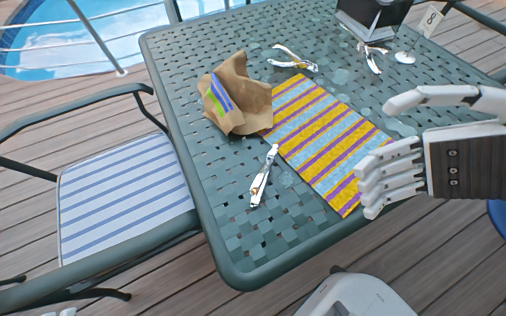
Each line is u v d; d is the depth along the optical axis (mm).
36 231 1082
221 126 455
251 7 794
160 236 437
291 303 907
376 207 234
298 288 935
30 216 1123
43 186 1211
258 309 898
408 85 561
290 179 423
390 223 1073
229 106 447
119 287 949
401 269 966
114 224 630
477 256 988
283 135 475
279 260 349
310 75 586
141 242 429
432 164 213
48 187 1207
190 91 564
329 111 510
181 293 933
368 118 505
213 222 383
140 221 633
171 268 984
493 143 179
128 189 689
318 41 672
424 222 1072
